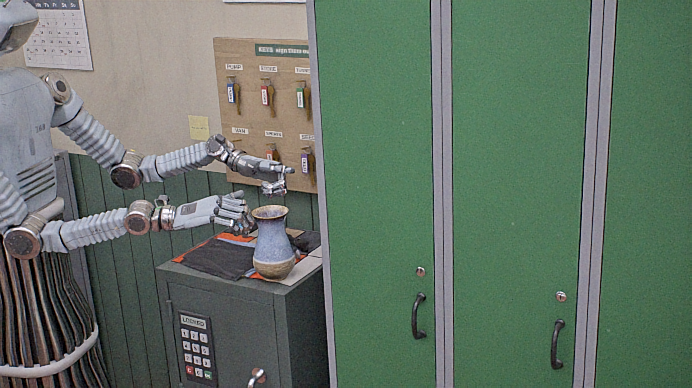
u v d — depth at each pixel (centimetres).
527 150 153.3
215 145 228.3
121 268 290.9
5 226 195.8
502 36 148.8
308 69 223.0
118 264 291.0
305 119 228.7
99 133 228.6
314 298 213.7
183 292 218.3
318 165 178.3
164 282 220.6
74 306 223.7
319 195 180.7
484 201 161.1
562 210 153.6
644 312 151.9
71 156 285.4
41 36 273.1
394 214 172.5
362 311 184.9
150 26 249.0
